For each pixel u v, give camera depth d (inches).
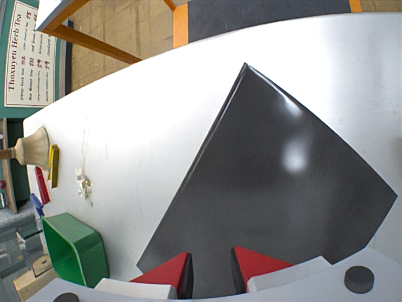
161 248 6.23
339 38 4.17
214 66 5.71
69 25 60.70
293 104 4.48
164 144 6.48
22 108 41.05
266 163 4.80
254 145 4.92
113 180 7.60
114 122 7.44
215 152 5.35
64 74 57.89
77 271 8.36
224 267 5.30
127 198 7.30
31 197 11.94
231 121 5.15
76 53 60.93
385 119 3.65
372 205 3.52
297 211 4.45
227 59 5.55
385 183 3.36
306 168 4.37
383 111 3.67
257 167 4.90
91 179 8.28
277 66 4.98
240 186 5.09
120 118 7.29
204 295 5.61
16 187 42.40
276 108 4.67
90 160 8.24
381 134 3.71
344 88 4.20
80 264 6.26
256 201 4.91
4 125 34.18
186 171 6.18
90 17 57.60
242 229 5.07
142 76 6.80
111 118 7.51
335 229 3.98
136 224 7.17
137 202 7.08
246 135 5.00
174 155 6.34
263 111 4.80
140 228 7.10
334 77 4.31
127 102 7.12
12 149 8.20
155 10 45.88
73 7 9.91
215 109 5.74
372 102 3.83
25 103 42.00
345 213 3.87
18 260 19.94
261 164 4.85
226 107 5.21
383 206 3.35
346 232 3.83
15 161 43.46
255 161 4.92
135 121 6.97
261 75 4.80
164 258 6.20
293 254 4.46
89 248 7.12
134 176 7.08
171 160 6.39
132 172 7.12
